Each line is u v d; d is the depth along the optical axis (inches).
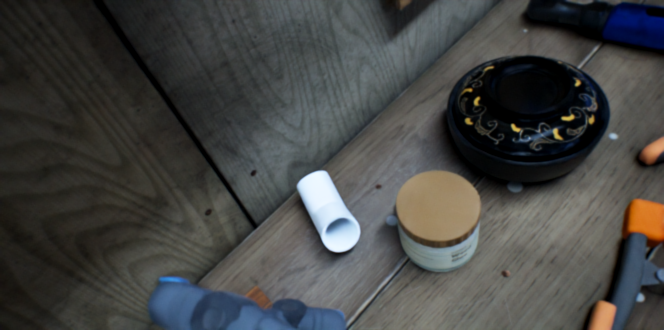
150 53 13.02
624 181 18.28
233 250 19.95
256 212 20.14
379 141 21.97
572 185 18.61
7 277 13.39
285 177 20.38
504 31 24.85
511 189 19.02
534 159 16.57
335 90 19.86
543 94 17.21
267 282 18.68
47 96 11.66
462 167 20.16
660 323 15.19
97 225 14.61
